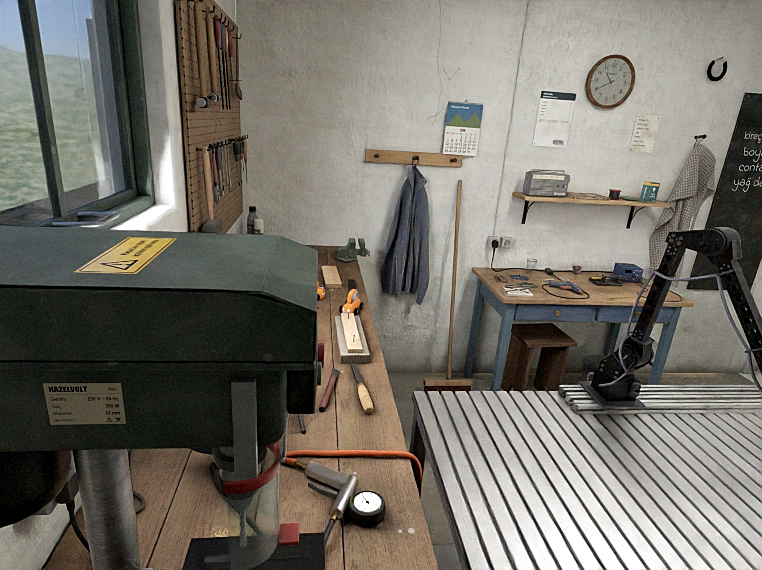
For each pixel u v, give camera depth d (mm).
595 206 2924
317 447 1076
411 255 2788
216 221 1668
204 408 409
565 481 1127
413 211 2733
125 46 1293
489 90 2623
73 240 434
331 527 840
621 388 1403
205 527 851
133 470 971
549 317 2537
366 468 1022
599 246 3019
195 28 1451
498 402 1431
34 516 744
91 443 407
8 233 442
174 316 344
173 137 1419
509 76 2610
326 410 1213
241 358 361
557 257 3010
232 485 452
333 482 947
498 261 2972
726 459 1246
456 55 2543
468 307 3056
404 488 973
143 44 1322
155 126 1395
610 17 2567
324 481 959
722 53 2701
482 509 1027
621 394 1411
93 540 479
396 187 2741
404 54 2510
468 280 2991
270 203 2689
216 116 1878
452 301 2834
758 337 1094
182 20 1389
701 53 2687
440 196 2790
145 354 351
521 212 2882
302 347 364
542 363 3006
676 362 3398
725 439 1330
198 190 1624
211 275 369
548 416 1379
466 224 2867
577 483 1123
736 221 3053
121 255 400
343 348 1478
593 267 3063
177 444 417
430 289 2983
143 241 445
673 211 2930
